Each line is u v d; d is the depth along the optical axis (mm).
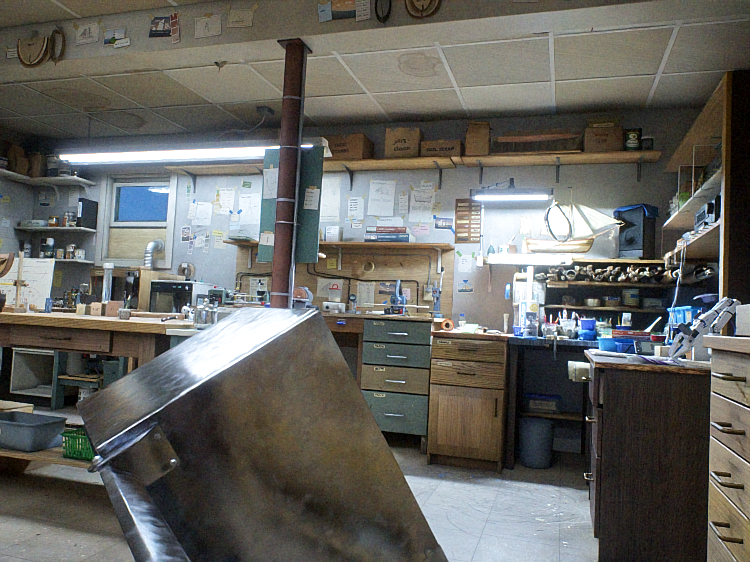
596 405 2238
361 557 1289
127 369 4587
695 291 3610
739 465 1100
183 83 4083
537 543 2359
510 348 3580
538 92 3924
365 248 4650
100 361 4893
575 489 3176
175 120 4907
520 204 4347
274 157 2964
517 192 3679
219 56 3080
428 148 4324
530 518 2660
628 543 2170
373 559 1304
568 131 4255
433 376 3554
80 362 5004
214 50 3012
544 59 3437
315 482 1238
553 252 3980
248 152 4507
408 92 4042
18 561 1956
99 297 4967
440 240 4506
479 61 3506
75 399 5266
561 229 4008
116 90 4289
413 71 3695
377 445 1315
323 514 1245
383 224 4648
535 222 4307
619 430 2205
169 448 1088
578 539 2427
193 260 5138
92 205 5400
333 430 1261
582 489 3183
